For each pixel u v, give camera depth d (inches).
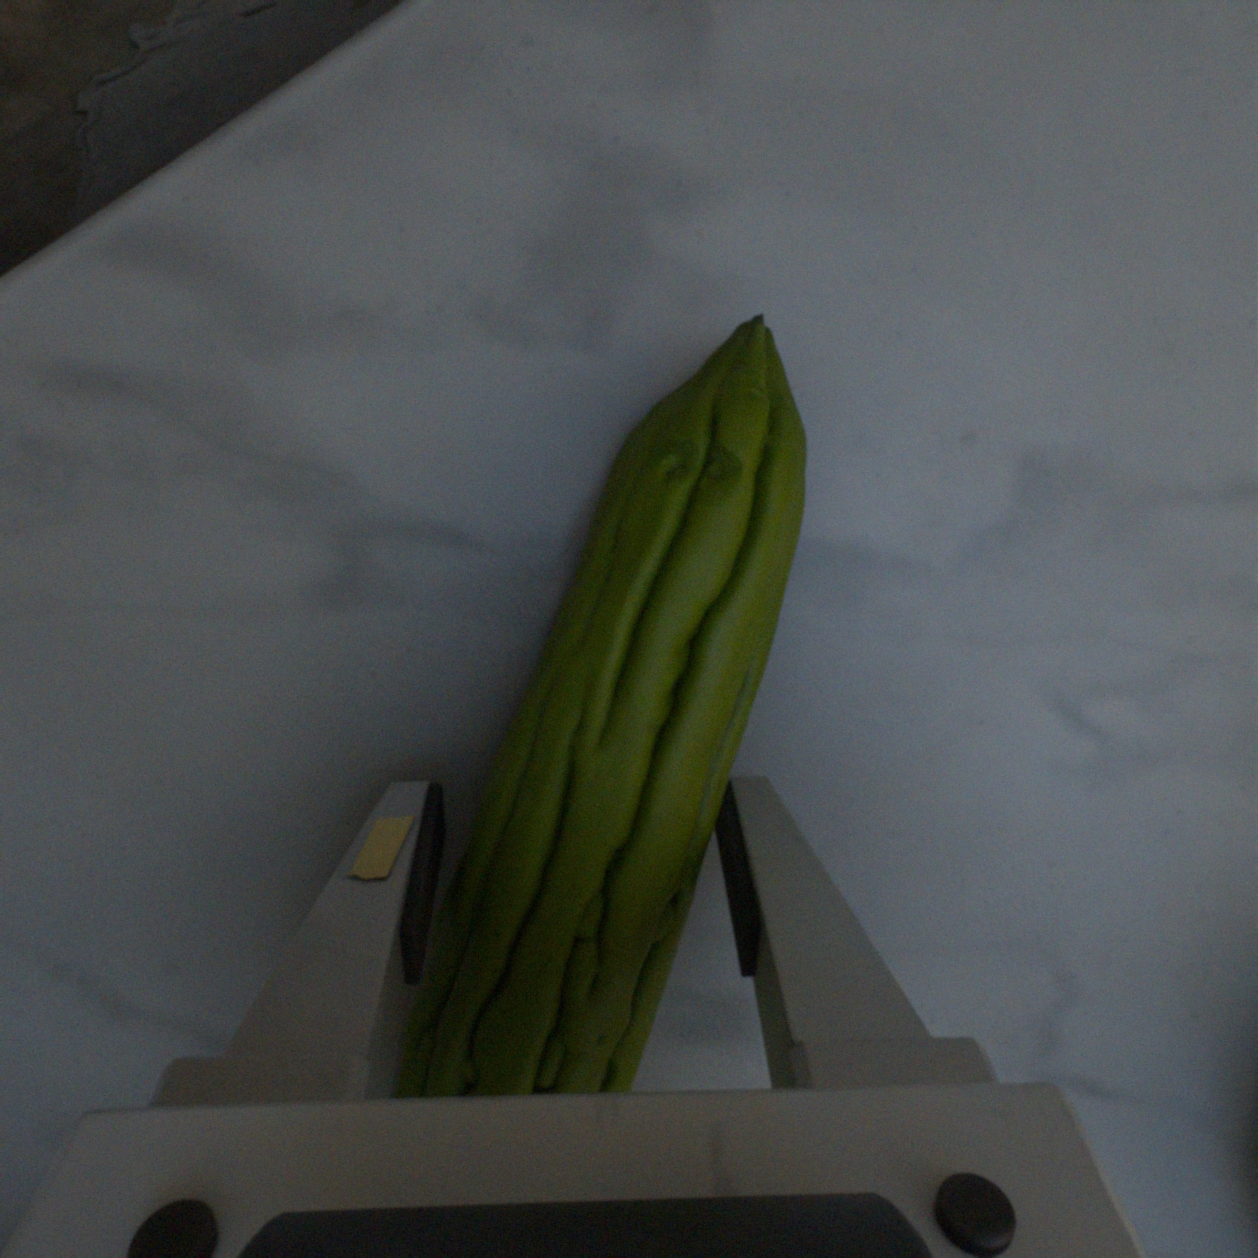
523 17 6.59
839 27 6.67
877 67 6.71
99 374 6.74
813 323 6.89
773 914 5.48
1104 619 7.21
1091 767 7.33
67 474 6.81
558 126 6.68
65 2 7.45
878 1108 3.68
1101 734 7.31
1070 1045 7.58
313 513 6.90
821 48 6.69
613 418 6.91
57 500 6.82
